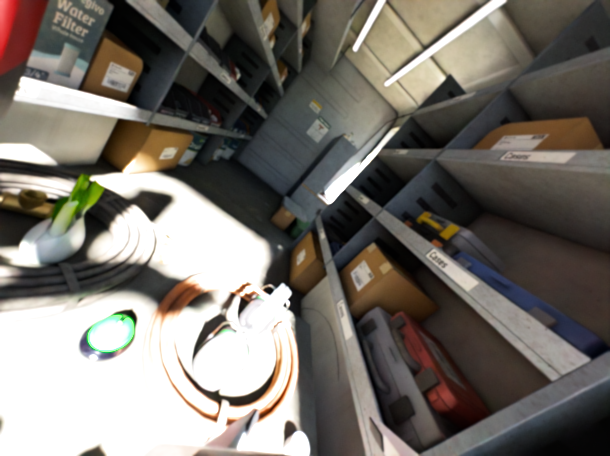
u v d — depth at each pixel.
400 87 2.200
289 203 2.111
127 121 1.016
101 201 0.510
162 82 0.853
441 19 1.320
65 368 0.307
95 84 0.692
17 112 0.624
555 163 0.461
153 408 0.336
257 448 0.388
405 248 0.996
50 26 0.507
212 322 0.521
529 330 0.328
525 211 0.682
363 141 2.860
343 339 0.626
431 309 0.765
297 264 1.454
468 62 1.429
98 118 0.862
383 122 2.782
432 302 0.755
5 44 0.138
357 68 2.564
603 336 0.490
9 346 0.288
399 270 0.796
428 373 0.475
